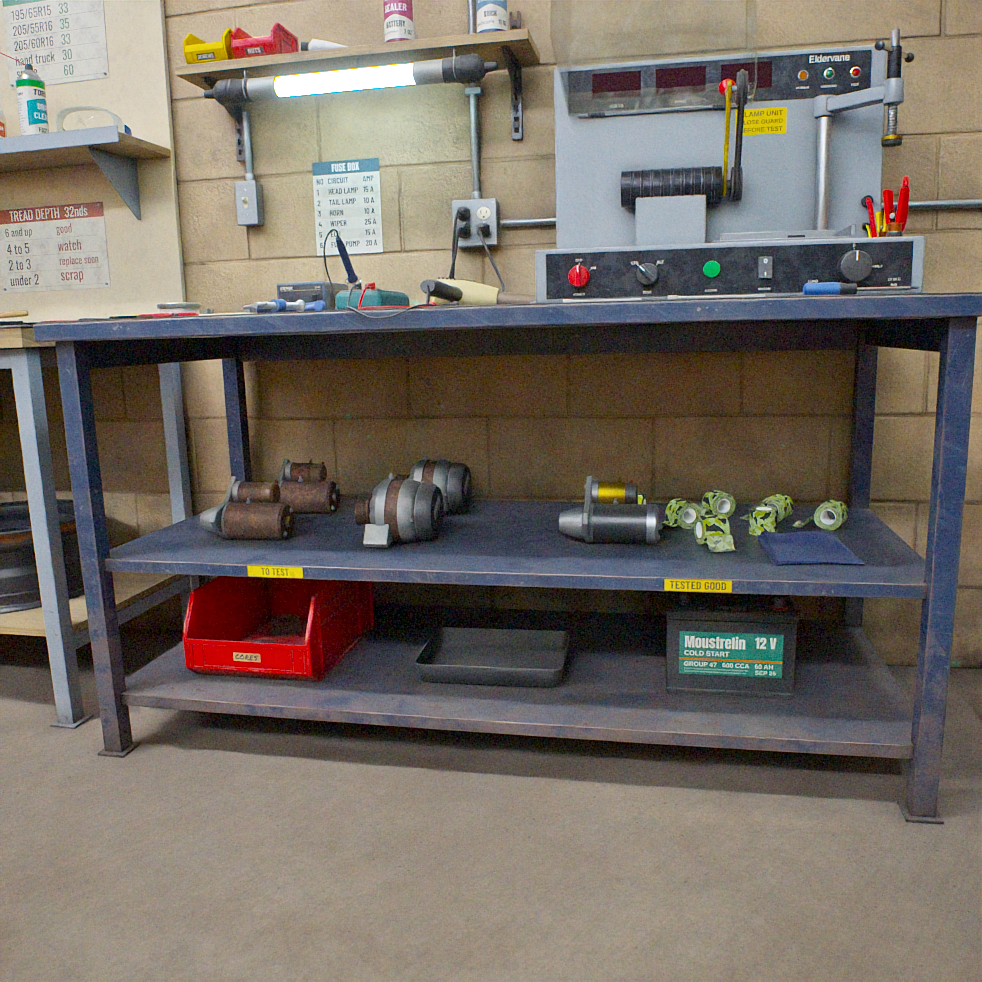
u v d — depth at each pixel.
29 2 2.129
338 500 2.030
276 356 2.133
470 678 1.690
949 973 1.057
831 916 1.175
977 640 1.987
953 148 1.803
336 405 2.195
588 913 1.202
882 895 1.214
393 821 1.448
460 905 1.227
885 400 1.929
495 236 1.987
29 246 2.259
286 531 1.751
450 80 1.794
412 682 1.720
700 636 1.606
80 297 2.258
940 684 1.350
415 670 1.781
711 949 1.122
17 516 2.196
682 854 1.332
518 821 1.439
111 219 2.198
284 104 2.074
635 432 2.056
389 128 2.035
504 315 1.348
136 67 2.108
